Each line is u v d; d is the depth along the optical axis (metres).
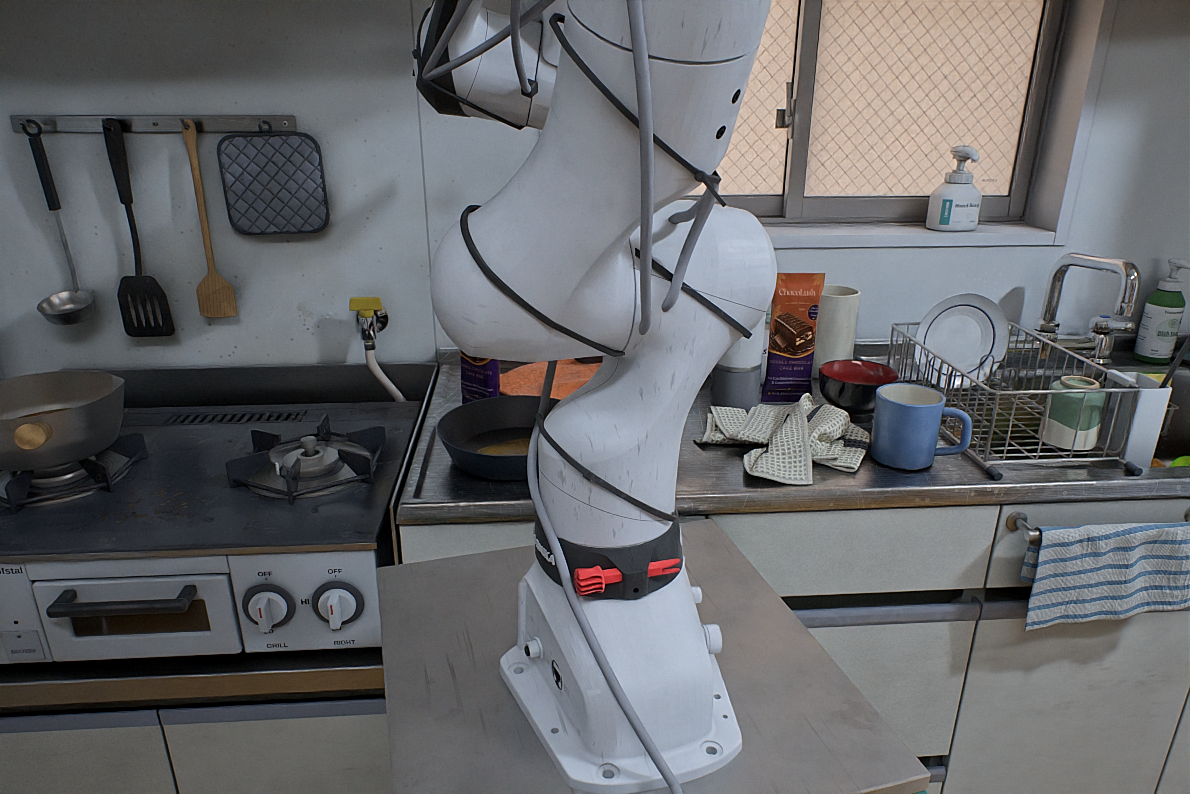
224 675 0.984
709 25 0.407
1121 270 1.198
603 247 0.500
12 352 1.332
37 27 1.165
